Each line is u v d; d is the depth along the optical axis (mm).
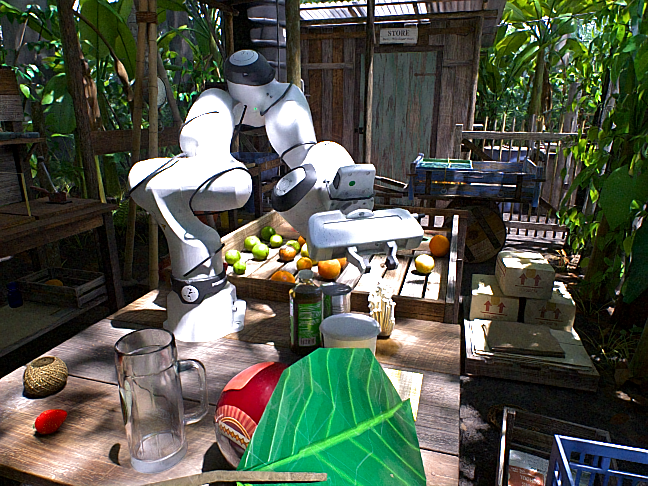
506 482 1578
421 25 5391
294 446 92
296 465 90
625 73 3032
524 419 1649
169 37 7588
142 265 3848
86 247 4050
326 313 956
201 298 950
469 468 1692
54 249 3414
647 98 2774
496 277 2788
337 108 5957
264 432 88
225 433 558
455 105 5532
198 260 930
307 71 5935
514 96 9811
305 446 95
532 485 1499
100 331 1012
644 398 1998
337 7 5361
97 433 695
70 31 2788
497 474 1463
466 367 2258
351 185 762
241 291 1205
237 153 4897
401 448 128
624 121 3058
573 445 947
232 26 4668
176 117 3142
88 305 2444
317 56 5843
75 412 742
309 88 5990
